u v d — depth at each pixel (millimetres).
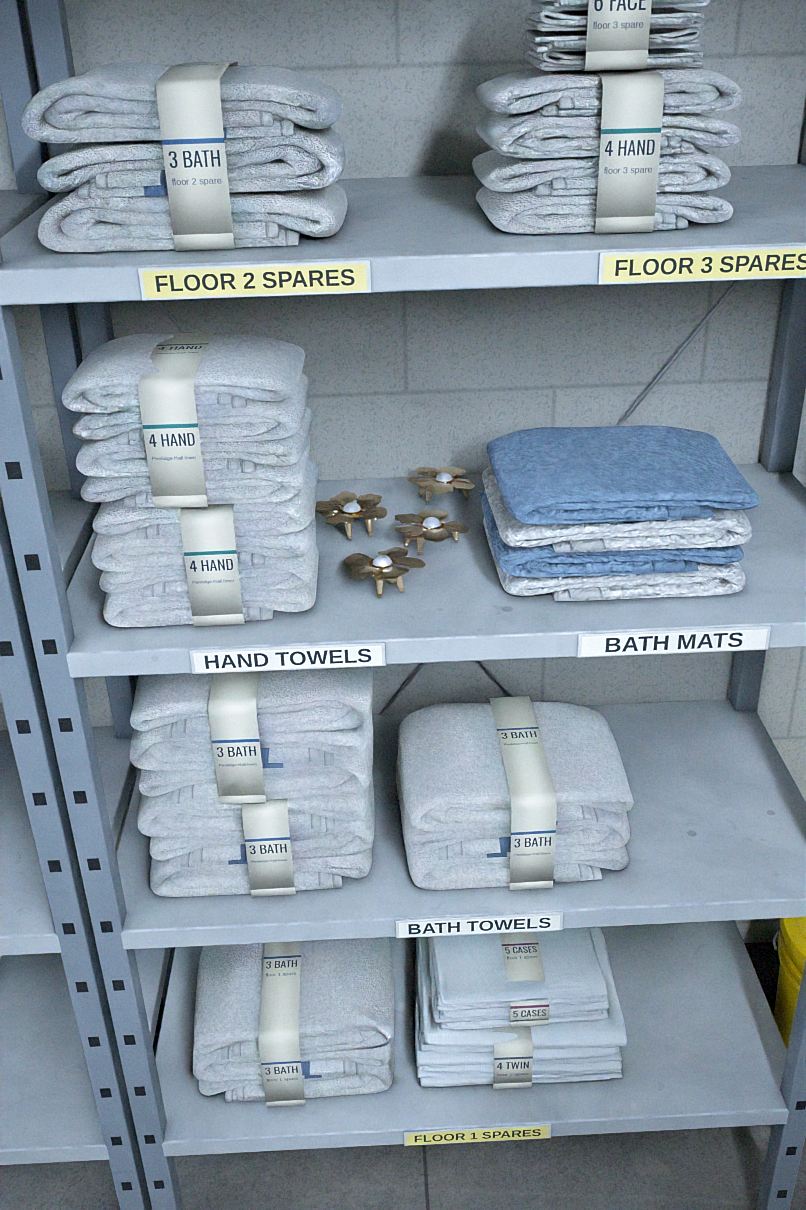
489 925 1428
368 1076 1666
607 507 1235
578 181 1076
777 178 1346
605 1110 1634
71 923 1402
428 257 1036
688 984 1830
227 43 1357
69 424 1524
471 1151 1915
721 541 1252
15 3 1286
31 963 1903
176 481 1175
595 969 1670
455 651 1238
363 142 1415
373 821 1473
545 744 1496
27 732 1265
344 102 1393
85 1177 1890
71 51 1339
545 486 1256
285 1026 1595
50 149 1361
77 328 1511
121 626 1258
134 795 1645
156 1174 1639
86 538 1507
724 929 1932
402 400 1577
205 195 1045
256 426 1164
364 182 1393
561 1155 1904
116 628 1263
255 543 1222
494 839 1441
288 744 1360
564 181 1076
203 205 1049
